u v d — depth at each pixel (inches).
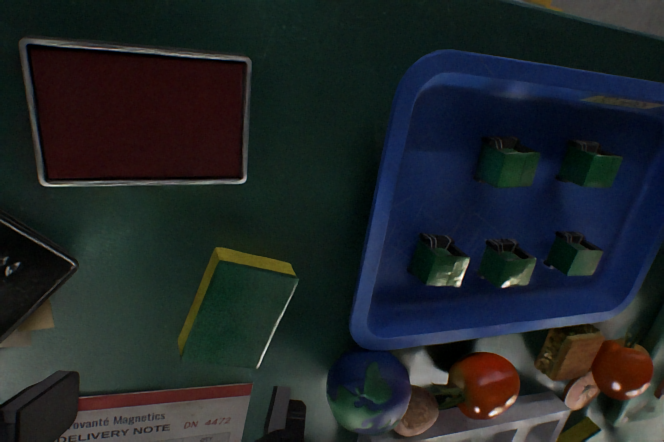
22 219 10.52
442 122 13.33
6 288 10.66
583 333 19.34
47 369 12.33
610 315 18.90
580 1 48.56
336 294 14.78
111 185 10.38
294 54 11.09
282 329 14.60
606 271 19.13
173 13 9.83
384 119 12.71
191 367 13.98
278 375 15.39
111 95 9.66
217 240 12.48
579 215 17.22
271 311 12.98
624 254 18.57
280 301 12.94
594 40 14.11
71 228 10.99
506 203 15.62
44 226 10.75
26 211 10.48
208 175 11.13
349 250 14.21
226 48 10.50
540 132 14.81
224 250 12.48
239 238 12.69
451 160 14.03
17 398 6.33
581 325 19.87
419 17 11.81
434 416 17.27
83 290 11.75
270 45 10.81
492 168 13.38
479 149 14.23
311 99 11.72
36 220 10.63
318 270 14.12
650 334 22.75
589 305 18.61
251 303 12.62
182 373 13.95
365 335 14.38
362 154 12.93
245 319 12.78
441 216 14.84
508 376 17.02
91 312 12.08
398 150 11.92
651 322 22.69
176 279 12.54
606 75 13.33
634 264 18.40
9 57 9.15
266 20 10.54
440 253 14.12
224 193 11.97
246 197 12.24
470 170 14.46
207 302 12.13
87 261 11.47
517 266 15.08
